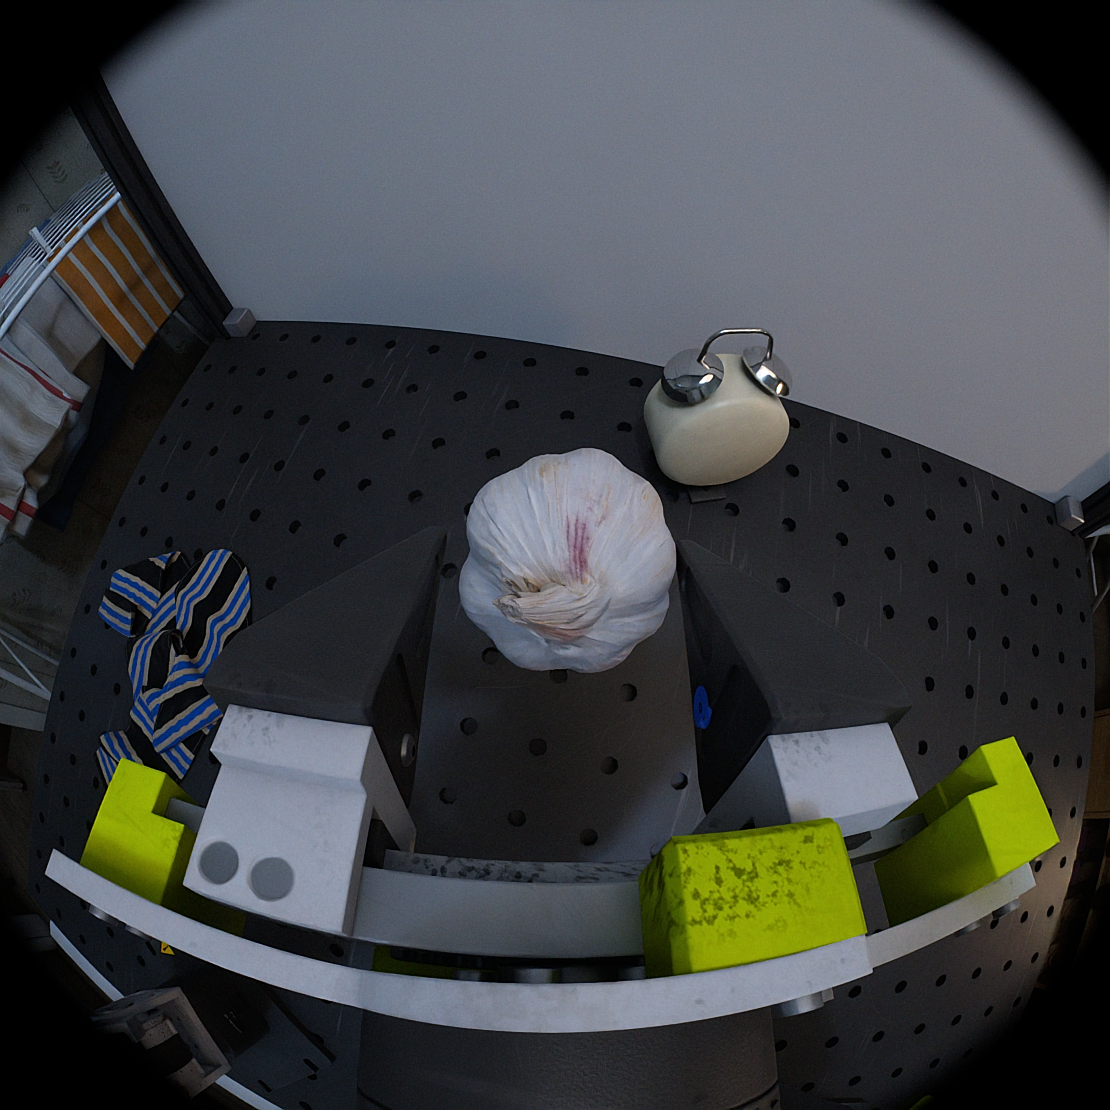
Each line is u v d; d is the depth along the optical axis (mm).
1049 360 246
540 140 258
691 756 320
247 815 50
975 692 316
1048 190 139
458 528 389
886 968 237
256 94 221
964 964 221
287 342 485
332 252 389
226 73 196
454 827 307
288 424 439
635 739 326
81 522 1008
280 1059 211
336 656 65
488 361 452
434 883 51
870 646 340
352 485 409
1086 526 340
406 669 79
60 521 839
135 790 56
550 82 215
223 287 452
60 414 563
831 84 163
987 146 143
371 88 226
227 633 350
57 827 283
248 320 490
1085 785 262
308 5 154
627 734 328
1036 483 368
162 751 312
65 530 950
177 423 455
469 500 398
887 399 375
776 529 379
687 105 210
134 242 615
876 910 260
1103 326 187
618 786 315
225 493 414
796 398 421
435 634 359
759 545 375
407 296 433
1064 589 341
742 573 101
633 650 349
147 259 667
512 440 417
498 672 347
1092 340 204
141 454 1200
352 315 474
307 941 269
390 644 70
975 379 307
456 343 464
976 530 371
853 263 273
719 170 247
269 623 71
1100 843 647
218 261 411
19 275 411
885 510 382
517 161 278
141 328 725
